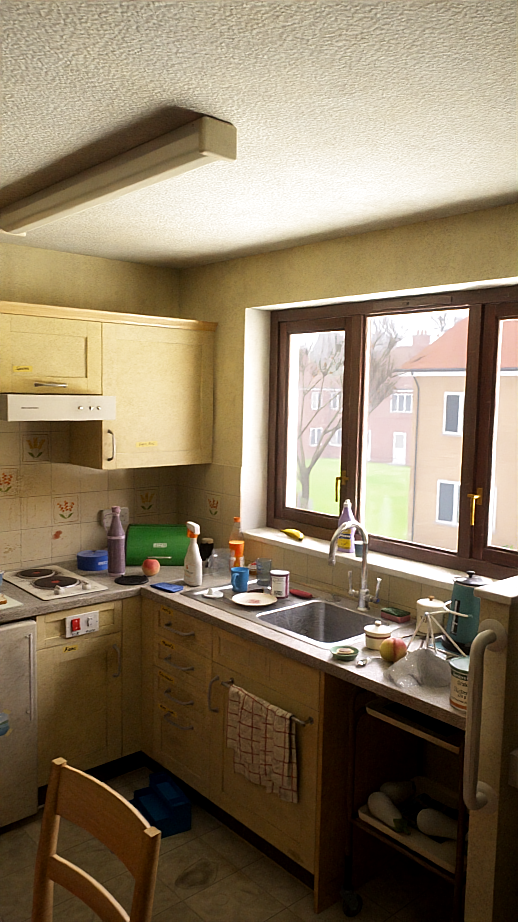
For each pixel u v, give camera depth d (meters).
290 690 2.439
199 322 3.512
